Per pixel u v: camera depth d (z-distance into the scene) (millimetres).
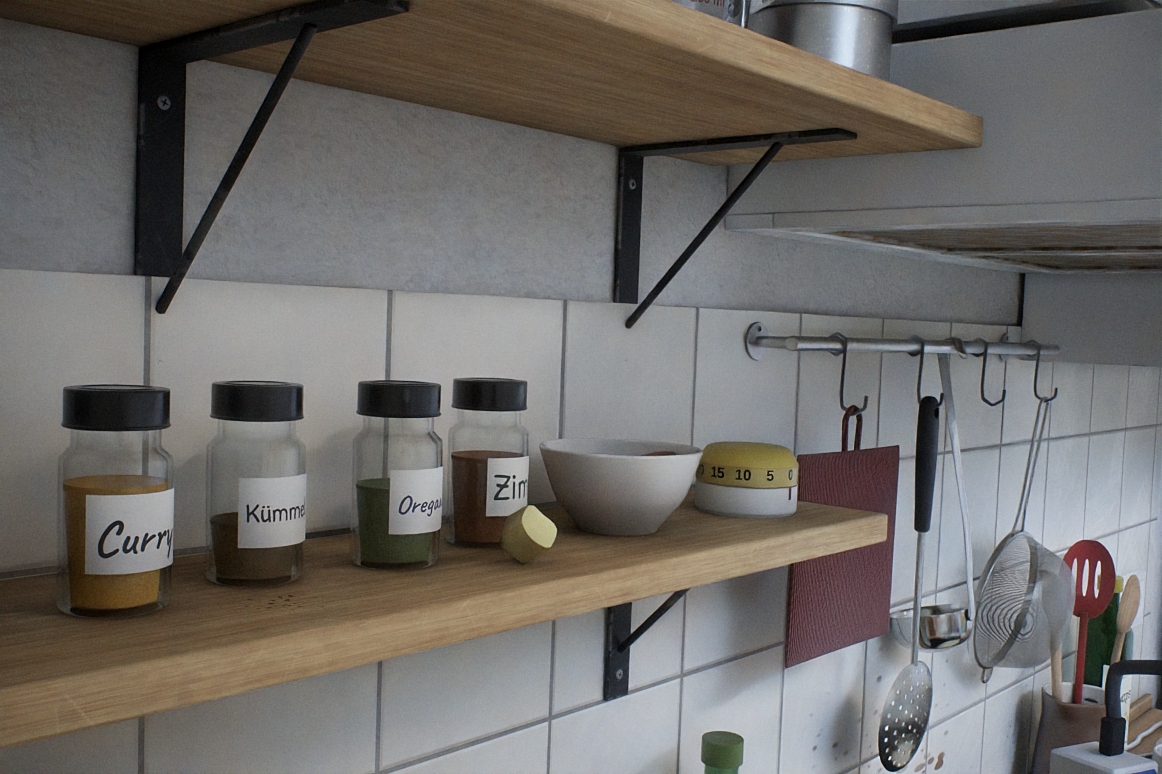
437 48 547
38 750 549
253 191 621
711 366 928
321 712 669
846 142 775
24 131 532
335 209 661
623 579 609
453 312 724
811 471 912
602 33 507
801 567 911
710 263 928
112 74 560
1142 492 1779
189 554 601
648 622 837
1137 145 727
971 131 757
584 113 705
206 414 603
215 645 439
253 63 595
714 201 927
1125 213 733
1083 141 749
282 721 650
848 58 730
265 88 623
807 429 1042
